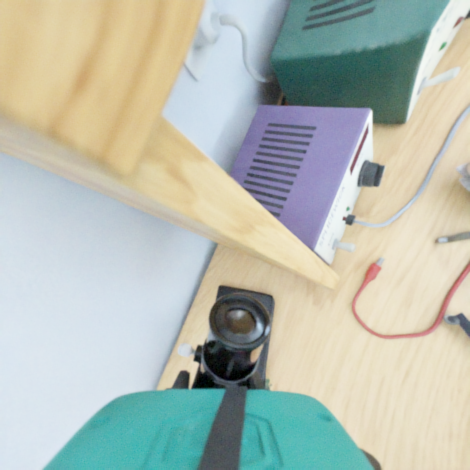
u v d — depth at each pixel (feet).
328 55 0.901
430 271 0.922
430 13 0.780
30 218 0.720
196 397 0.369
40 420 0.949
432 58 0.943
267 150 0.964
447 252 0.917
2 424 0.873
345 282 1.031
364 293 0.992
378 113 1.060
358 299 0.996
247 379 0.491
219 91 1.130
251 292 1.149
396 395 0.883
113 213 0.898
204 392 0.387
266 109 1.016
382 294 0.966
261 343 0.422
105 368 1.074
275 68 1.042
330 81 0.997
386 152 1.091
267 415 0.327
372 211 1.055
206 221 0.261
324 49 0.905
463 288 0.878
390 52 0.827
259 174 0.953
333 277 0.917
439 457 0.833
